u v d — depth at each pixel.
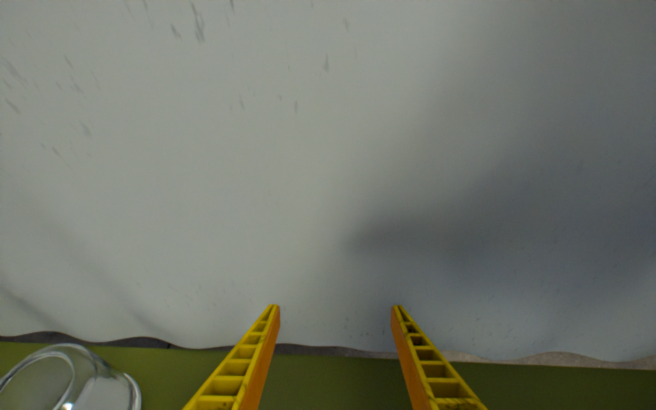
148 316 0.336
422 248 0.233
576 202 0.194
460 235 0.220
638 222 0.198
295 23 0.135
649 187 0.178
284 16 0.133
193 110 0.168
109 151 0.185
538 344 0.340
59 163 0.190
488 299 0.286
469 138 0.165
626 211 0.191
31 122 0.171
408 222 0.214
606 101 0.151
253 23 0.135
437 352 0.123
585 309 0.290
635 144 0.162
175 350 0.389
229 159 0.190
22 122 0.170
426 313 0.302
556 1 0.121
